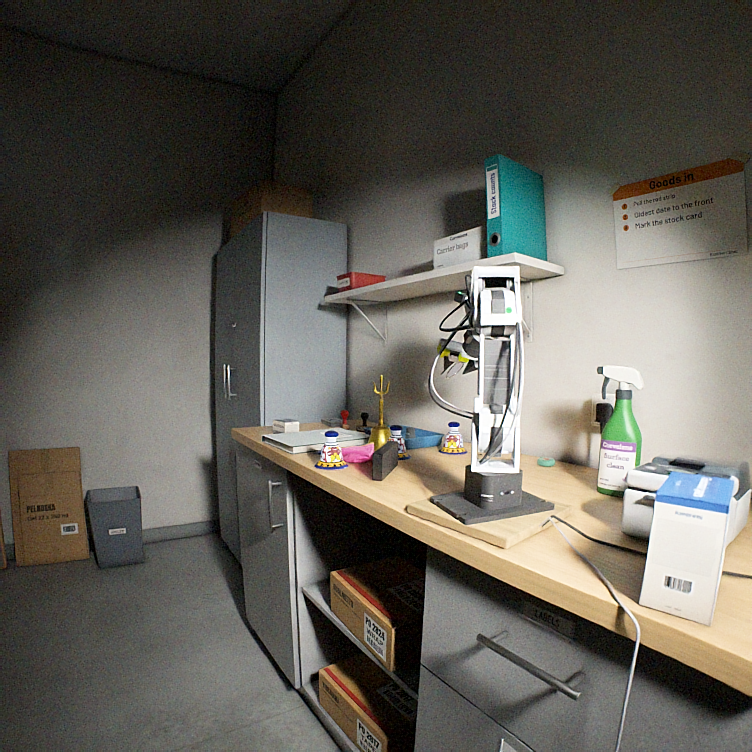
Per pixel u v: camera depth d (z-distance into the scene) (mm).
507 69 1185
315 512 1270
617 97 907
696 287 804
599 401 982
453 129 1410
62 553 2139
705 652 332
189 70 2459
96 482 2368
